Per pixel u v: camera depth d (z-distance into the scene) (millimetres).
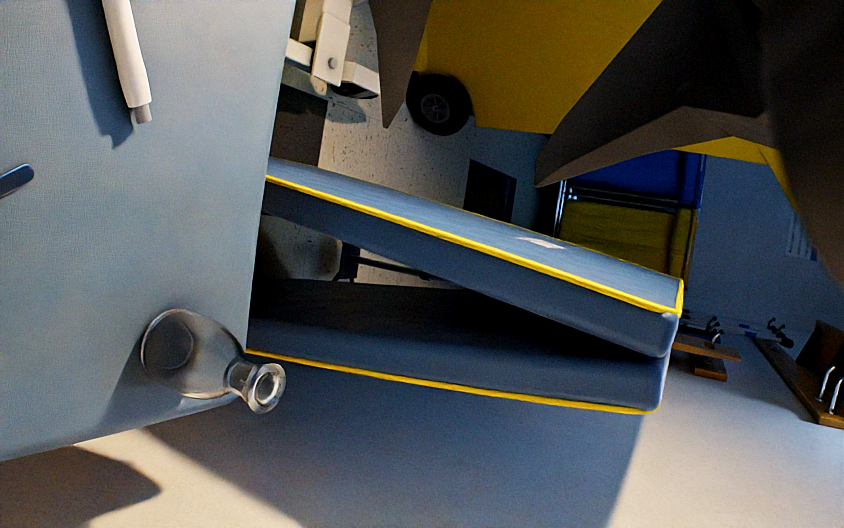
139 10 292
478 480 596
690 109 104
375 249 481
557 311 398
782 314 2634
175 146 342
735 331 1748
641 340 366
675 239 2470
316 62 1013
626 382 371
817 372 1421
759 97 84
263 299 762
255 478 523
